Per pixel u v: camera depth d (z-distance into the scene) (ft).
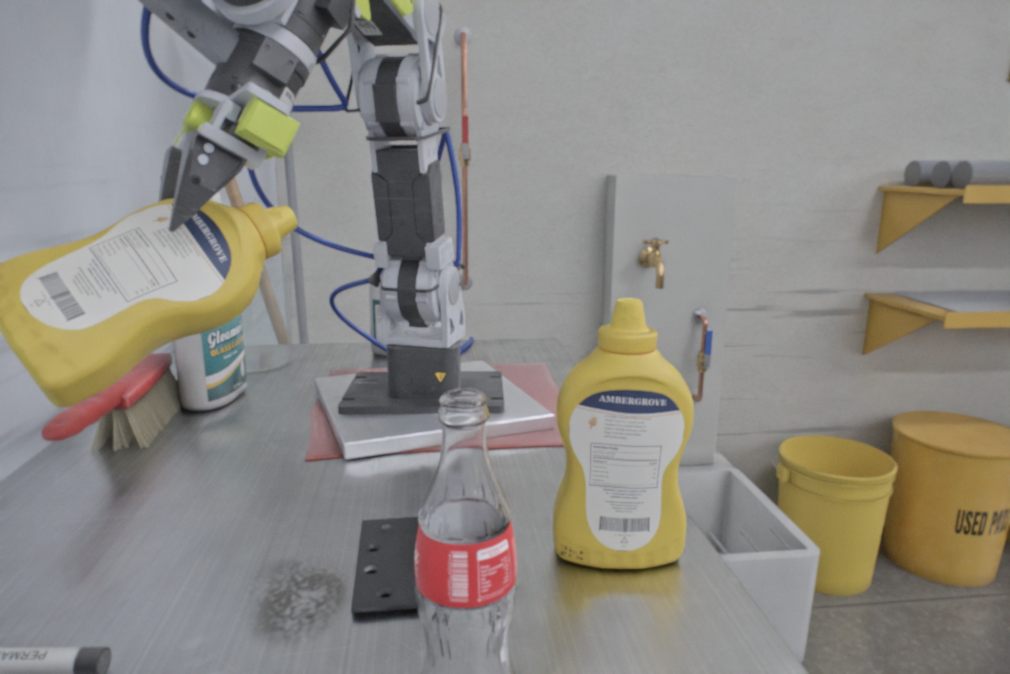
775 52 6.302
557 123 6.227
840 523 6.213
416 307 2.417
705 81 6.291
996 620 6.088
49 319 1.302
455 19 5.924
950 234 6.925
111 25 2.889
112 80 2.888
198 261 1.454
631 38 6.128
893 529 6.924
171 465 2.171
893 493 6.899
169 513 1.876
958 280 7.055
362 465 2.179
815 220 6.726
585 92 6.191
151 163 3.284
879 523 6.305
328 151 6.058
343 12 1.596
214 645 1.367
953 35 6.454
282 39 1.521
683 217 6.230
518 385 2.954
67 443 2.333
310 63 1.596
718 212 6.256
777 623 5.401
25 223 2.234
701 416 6.718
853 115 6.524
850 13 6.297
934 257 6.964
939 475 6.402
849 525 6.203
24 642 1.373
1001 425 6.865
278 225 1.607
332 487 2.031
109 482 2.054
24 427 2.204
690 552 1.704
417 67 2.131
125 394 2.226
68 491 1.997
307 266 6.270
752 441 7.218
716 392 6.676
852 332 7.055
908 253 6.921
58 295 1.331
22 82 2.235
